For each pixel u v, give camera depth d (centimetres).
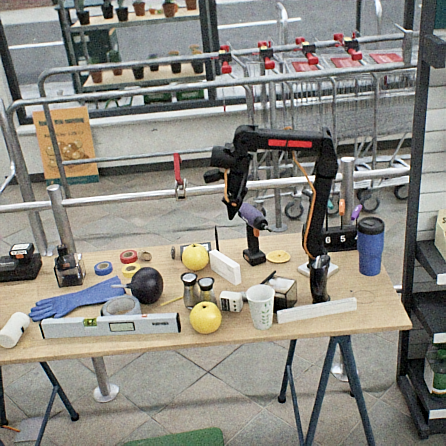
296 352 264.1
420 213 204.1
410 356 235.4
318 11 1020.5
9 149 322.7
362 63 323.5
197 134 449.4
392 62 342.5
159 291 175.1
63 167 415.9
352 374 173.2
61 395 234.1
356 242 195.7
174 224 382.2
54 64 843.3
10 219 411.6
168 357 269.1
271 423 229.8
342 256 191.9
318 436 222.3
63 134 442.1
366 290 174.4
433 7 169.4
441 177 197.5
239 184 169.9
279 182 204.7
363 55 371.5
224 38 895.0
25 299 187.2
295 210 369.0
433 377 210.8
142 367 264.9
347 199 207.3
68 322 165.4
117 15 452.8
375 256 176.6
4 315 180.7
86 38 615.8
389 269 314.5
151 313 174.3
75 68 381.4
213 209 395.9
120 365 267.5
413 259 211.0
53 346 165.2
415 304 216.2
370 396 237.3
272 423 229.8
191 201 410.0
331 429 224.6
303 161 453.3
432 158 194.1
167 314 164.2
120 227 385.6
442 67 165.8
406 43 310.2
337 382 245.7
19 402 253.1
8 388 261.4
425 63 177.1
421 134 188.0
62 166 414.8
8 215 417.5
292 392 216.6
